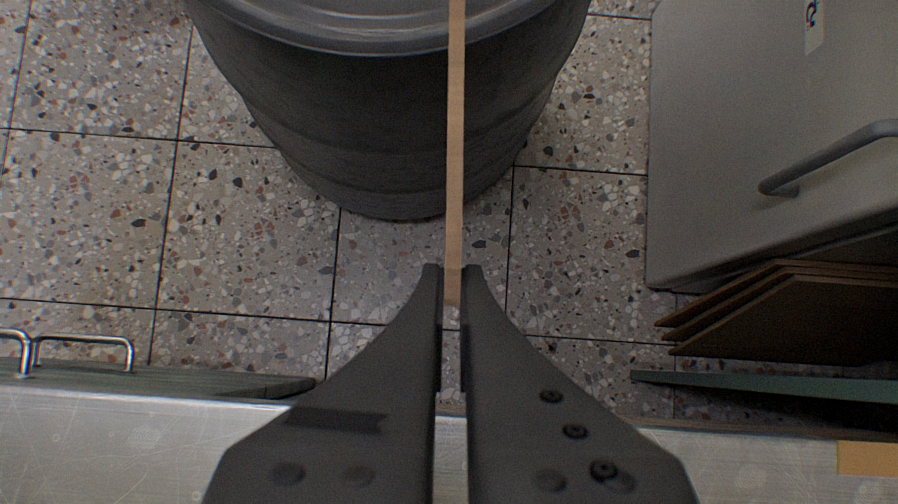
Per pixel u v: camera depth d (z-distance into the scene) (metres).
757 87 0.848
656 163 1.221
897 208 0.587
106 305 1.253
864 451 0.366
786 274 0.853
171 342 1.244
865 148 0.623
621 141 1.327
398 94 0.676
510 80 0.726
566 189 1.310
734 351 1.210
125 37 1.324
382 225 1.288
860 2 0.645
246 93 0.816
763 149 0.822
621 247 1.297
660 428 0.373
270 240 1.277
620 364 1.266
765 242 0.802
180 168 1.291
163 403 0.358
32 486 0.350
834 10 0.689
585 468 0.100
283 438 0.105
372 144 0.807
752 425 1.159
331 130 0.781
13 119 1.293
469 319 0.144
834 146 0.594
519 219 1.298
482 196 1.302
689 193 1.052
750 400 1.264
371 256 1.279
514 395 0.117
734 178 0.896
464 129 0.803
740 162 0.882
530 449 0.104
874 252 0.773
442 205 1.181
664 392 1.261
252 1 0.576
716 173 0.956
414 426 0.109
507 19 0.578
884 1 0.609
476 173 1.036
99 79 1.310
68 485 0.351
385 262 1.278
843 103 0.663
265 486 0.095
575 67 1.345
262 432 0.106
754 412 1.261
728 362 1.273
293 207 1.287
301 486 0.095
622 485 0.096
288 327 1.255
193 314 1.253
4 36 1.316
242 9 0.567
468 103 0.730
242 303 1.259
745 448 0.365
